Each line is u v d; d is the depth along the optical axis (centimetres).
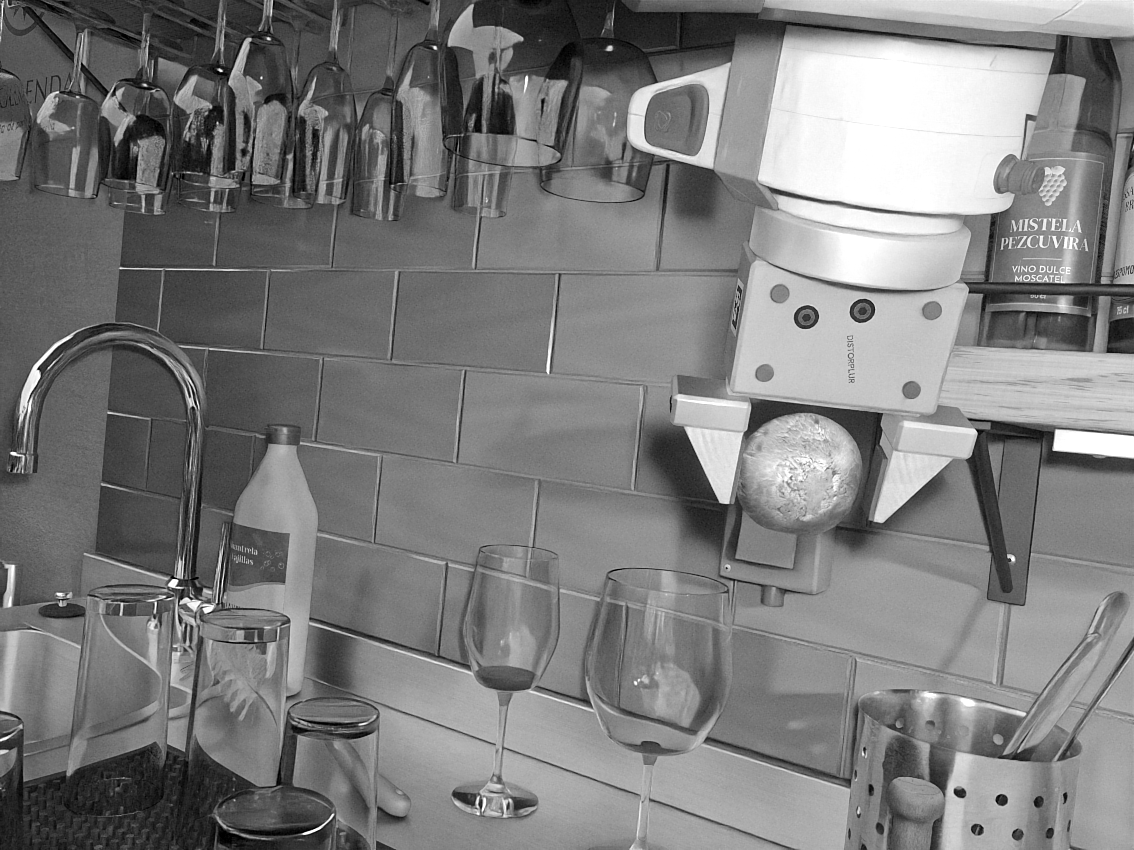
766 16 29.0
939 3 19.4
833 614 73.2
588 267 86.4
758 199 31.0
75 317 134.1
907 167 27.1
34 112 140.1
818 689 73.7
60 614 117.3
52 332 137.2
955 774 52.6
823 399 32.9
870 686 71.5
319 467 104.6
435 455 95.5
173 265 120.3
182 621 107.0
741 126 29.7
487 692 89.8
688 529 80.1
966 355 47.0
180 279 119.2
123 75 129.6
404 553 97.6
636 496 83.0
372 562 99.8
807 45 27.4
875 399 32.8
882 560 71.3
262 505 95.9
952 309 31.4
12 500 141.7
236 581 97.2
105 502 126.5
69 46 135.4
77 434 132.9
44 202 139.5
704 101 31.7
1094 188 53.5
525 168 90.8
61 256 136.6
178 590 106.8
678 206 81.6
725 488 35.7
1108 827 62.8
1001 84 26.6
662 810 78.4
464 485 93.4
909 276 29.4
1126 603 47.8
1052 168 53.7
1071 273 53.5
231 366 113.3
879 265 29.2
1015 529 66.0
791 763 75.1
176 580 107.3
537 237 89.6
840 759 72.7
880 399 32.8
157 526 120.2
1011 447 66.3
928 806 49.6
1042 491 65.6
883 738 55.7
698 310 80.3
